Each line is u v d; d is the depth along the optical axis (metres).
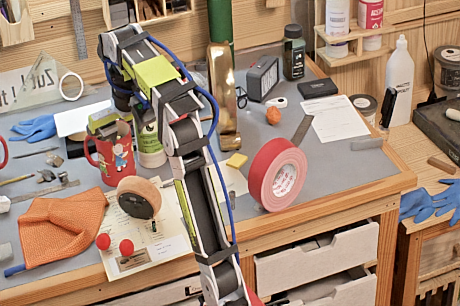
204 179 1.276
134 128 1.703
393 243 1.760
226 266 1.269
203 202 1.283
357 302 1.797
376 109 2.259
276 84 2.037
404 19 2.183
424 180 1.928
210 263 1.236
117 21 1.937
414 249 1.855
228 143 1.750
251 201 1.603
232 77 1.669
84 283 1.437
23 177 1.735
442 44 2.324
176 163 1.224
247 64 2.172
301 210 1.563
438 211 1.801
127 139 1.641
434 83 2.282
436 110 2.141
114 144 1.509
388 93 1.878
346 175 1.659
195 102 1.192
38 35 1.999
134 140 1.838
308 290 1.899
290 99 1.975
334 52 2.080
